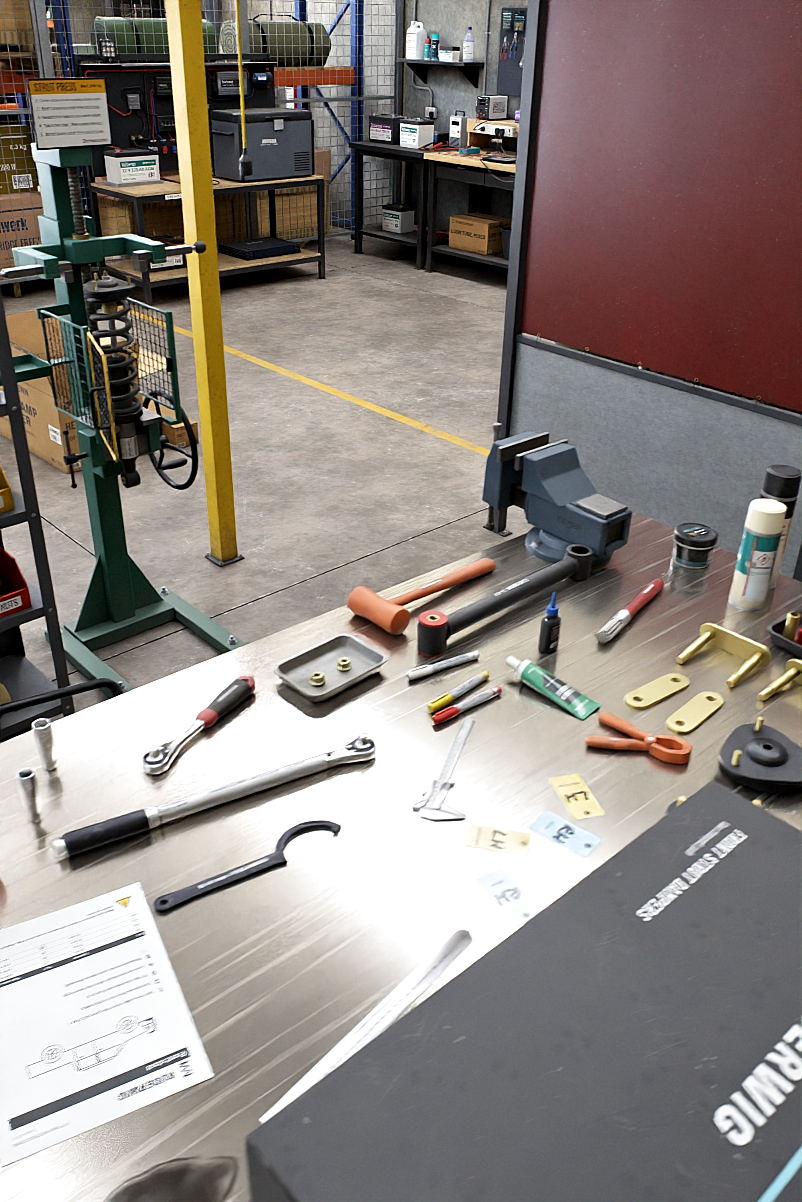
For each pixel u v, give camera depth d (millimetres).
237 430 5022
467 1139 814
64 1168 951
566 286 3442
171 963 1159
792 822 1386
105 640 3278
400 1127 821
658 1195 778
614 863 1085
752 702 1631
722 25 2764
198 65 2986
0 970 1144
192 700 1603
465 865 1303
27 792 1326
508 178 7358
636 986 947
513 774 1462
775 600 1923
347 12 8927
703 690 1657
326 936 1197
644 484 3469
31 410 4543
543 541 2071
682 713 1591
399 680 1664
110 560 3207
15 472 4508
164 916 1219
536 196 3412
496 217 8047
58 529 4032
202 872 1282
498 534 4067
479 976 953
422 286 7813
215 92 7335
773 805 1416
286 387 5620
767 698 1641
